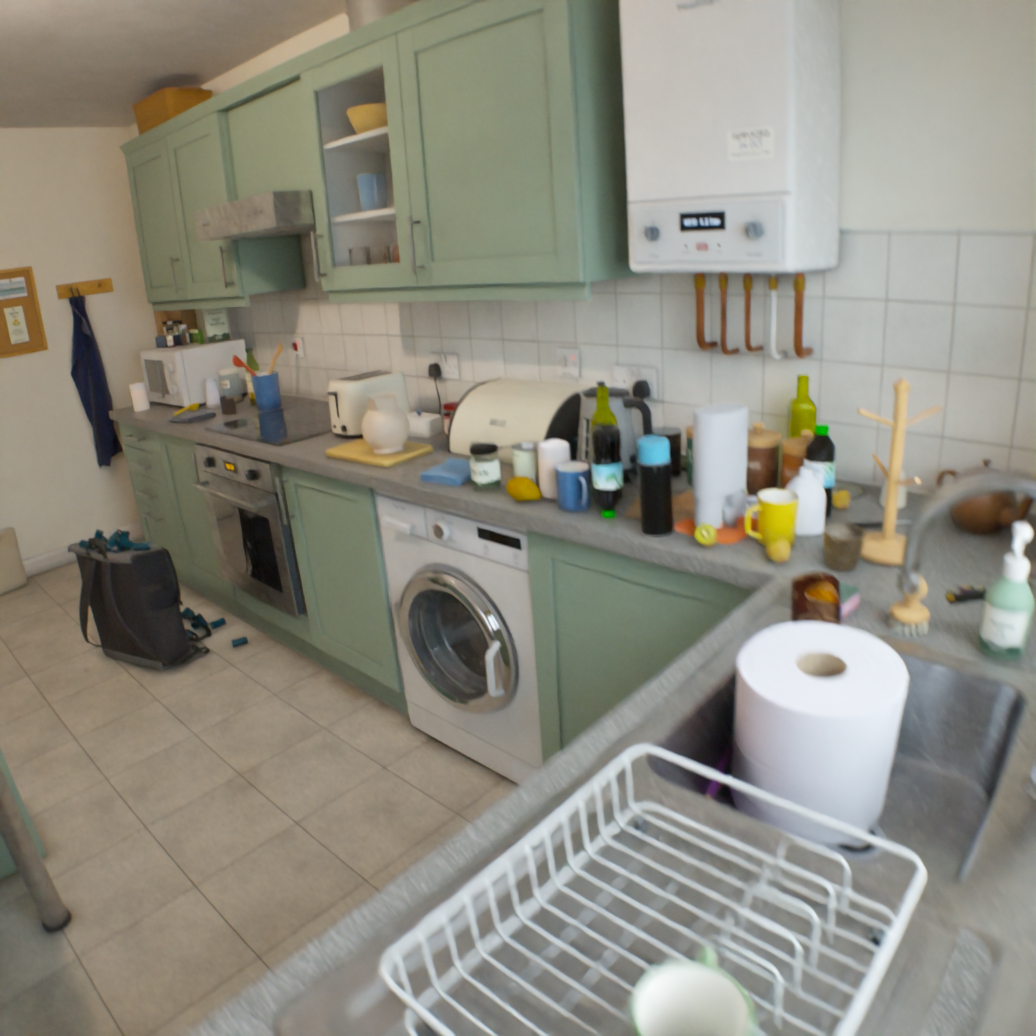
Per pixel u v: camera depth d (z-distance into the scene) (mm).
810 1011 558
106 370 4043
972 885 649
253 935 1679
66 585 3758
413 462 2172
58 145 3569
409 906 690
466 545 1963
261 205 2312
